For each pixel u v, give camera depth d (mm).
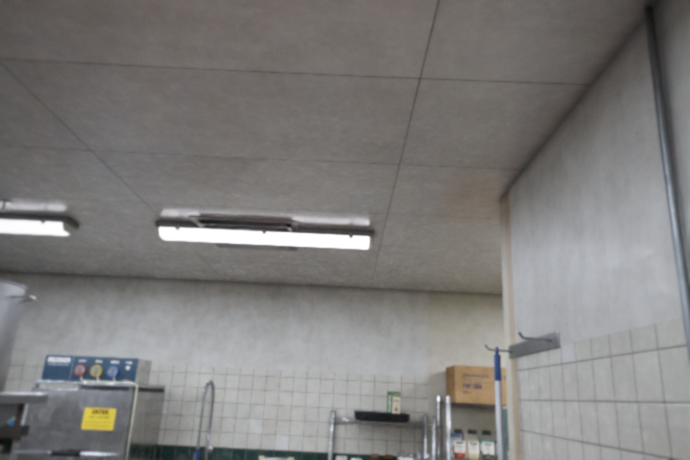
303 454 4242
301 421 4312
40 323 4535
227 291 4610
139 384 3786
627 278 1328
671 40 1195
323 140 1996
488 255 3423
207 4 1328
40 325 4530
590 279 1528
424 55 1478
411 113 1778
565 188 1737
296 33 1415
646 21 1246
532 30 1362
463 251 3361
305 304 4578
